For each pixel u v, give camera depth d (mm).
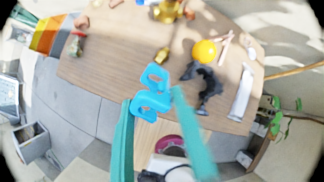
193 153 57
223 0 218
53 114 941
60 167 977
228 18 273
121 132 83
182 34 262
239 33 282
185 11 238
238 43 283
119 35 244
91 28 230
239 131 309
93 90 247
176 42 262
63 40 477
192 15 235
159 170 262
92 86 246
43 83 875
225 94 288
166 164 262
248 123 313
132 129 98
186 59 268
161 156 284
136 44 251
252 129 1213
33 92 827
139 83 260
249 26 262
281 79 394
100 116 1039
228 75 285
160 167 261
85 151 732
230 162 1303
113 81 252
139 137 435
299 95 292
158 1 236
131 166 67
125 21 242
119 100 257
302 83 192
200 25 265
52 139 946
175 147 387
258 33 259
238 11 228
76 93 984
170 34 258
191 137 66
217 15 268
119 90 256
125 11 238
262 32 236
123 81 255
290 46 147
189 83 273
